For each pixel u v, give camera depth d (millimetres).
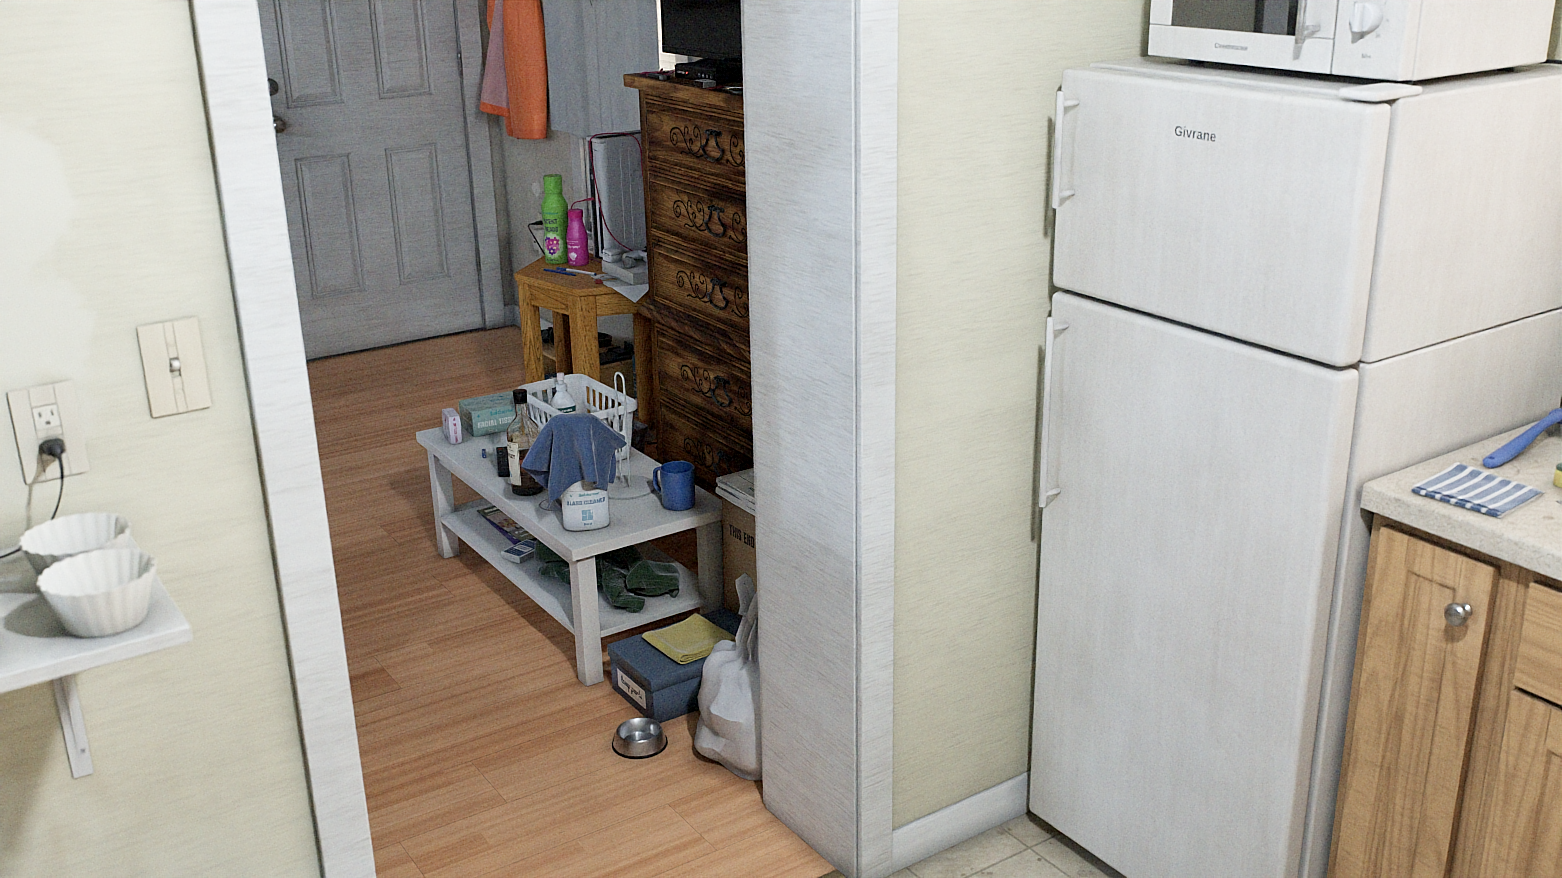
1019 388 2630
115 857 1945
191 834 1995
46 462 1756
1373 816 2305
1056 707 2752
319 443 5026
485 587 3963
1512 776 2082
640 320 4961
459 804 3025
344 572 4069
